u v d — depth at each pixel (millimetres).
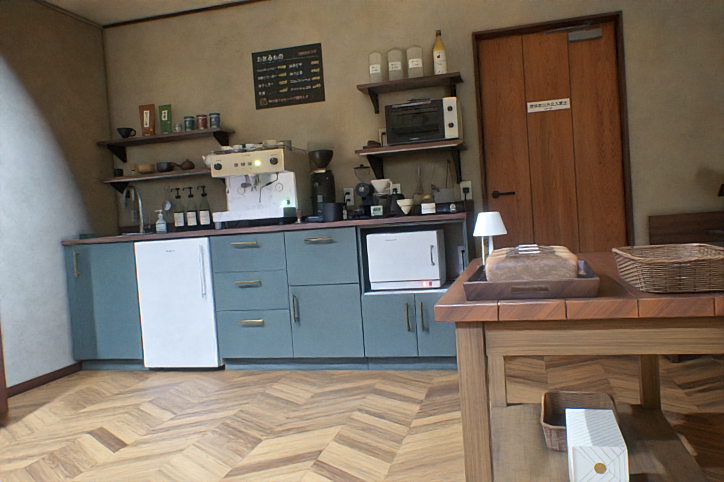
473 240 3805
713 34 3530
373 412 2825
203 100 4398
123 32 4538
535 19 3779
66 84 4178
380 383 3299
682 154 3606
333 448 2421
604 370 3242
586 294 1149
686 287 1111
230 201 4007
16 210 3699
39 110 3926
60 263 4024
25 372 3692
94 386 3677
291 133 4237
